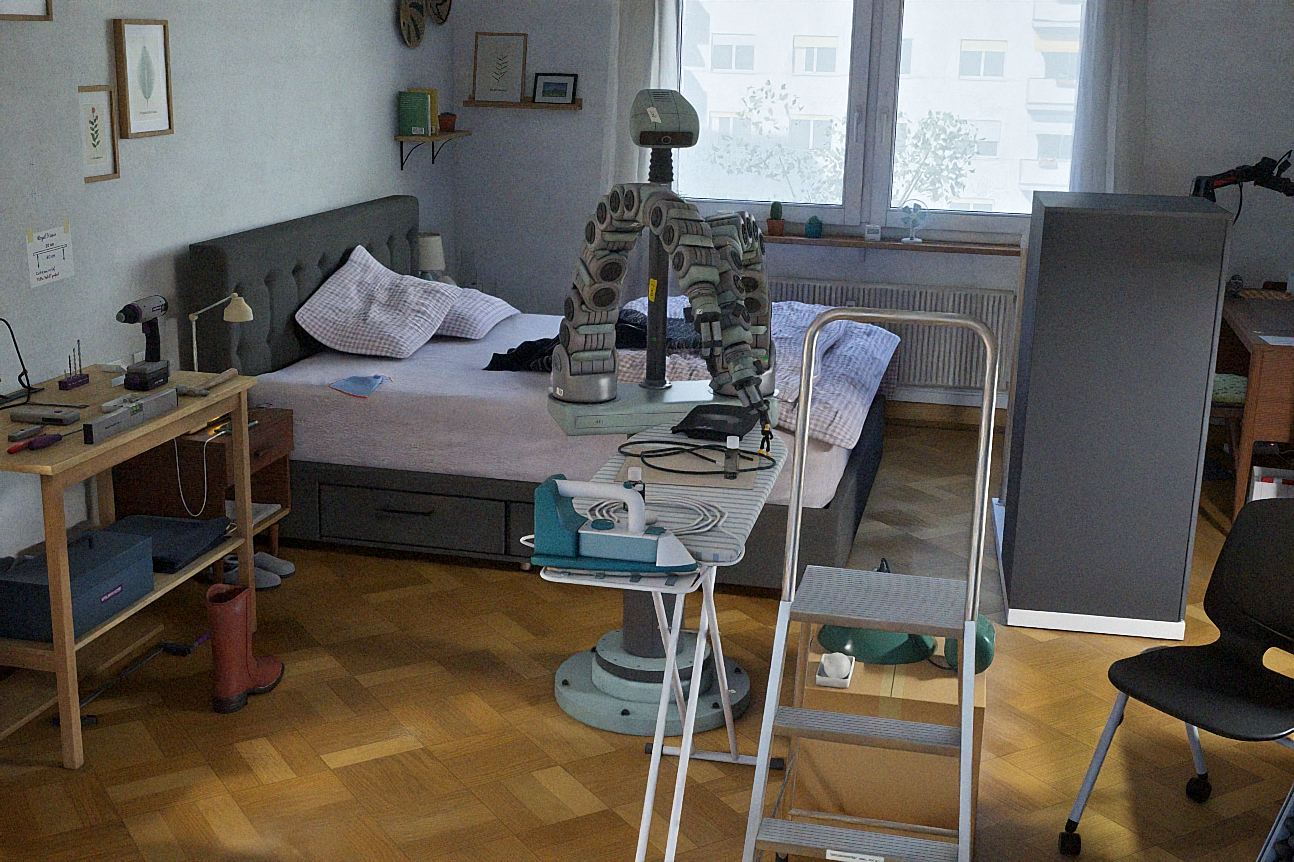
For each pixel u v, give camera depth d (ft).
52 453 11.803
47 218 14.137
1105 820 11.807
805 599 9.115
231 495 17.086
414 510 16.808
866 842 8.887
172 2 16.306
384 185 22.245
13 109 13.529
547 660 14.560
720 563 8.646
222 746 12.671
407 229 21.590
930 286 23.463
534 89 24.192
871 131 23.358
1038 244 15.005
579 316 12.339
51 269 14.256
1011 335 23.531
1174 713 10.350
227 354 16.862
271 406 16.550
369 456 16.930
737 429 11.189
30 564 12.474
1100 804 12.054
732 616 15.774
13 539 14.033
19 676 13.784
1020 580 15.507
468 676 14.157
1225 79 21.941
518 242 25.034
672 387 13.257
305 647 14.728
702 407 11.791
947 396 23.894
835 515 15.694
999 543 17.623
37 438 11.891
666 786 12.176
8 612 12.175
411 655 14.600
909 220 23.152
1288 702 10.565
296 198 19.526
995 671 14.553
